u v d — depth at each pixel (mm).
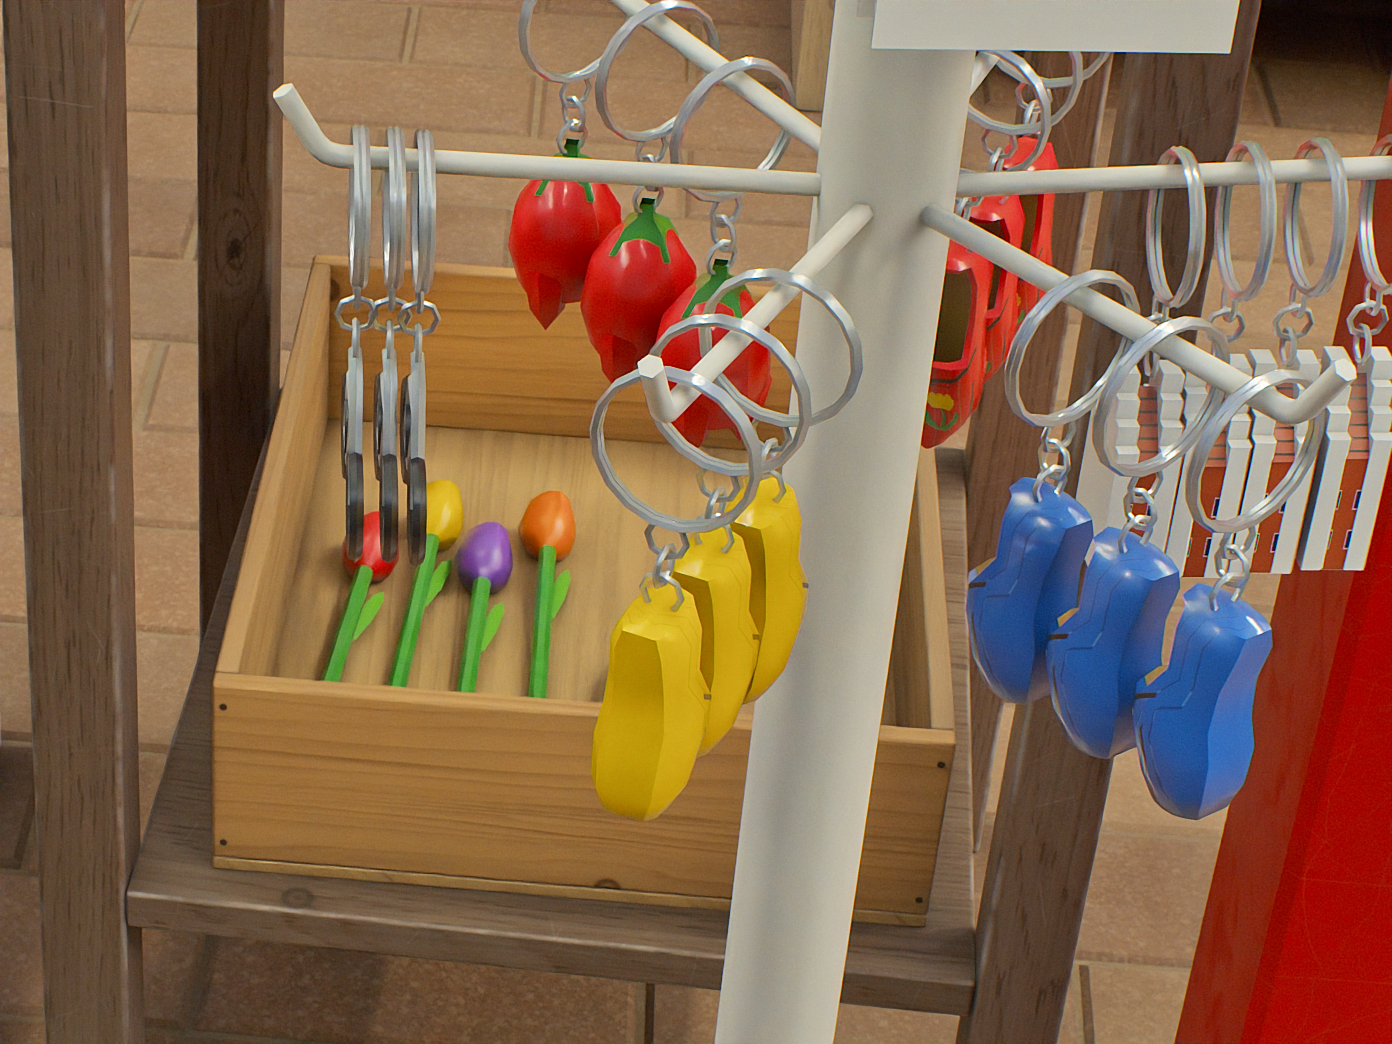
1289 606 1100
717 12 2474
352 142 562
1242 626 512
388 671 1395
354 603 1414
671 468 1530
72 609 1206
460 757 1250
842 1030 1550
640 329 626
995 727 1612
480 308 1515
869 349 564
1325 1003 1103
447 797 1262
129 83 2350
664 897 1280
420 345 570
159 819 1319
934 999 1256
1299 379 495
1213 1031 1171
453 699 1238
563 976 1578
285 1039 1542
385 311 1521
